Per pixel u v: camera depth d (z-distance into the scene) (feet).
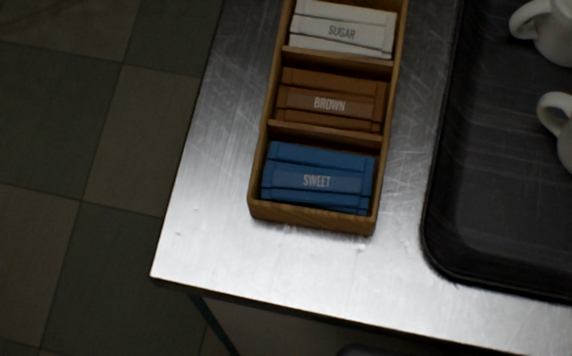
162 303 6.048
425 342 3.067
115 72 6.543
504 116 3.199
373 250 3.087
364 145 3.093
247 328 3.930
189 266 3.092
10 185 6.325
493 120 3.196
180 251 3.108
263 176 3.064
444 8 3.339
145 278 6.101
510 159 3.152
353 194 3.048
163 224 3.139
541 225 3.080
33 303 6.075
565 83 3.227
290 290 3.057
